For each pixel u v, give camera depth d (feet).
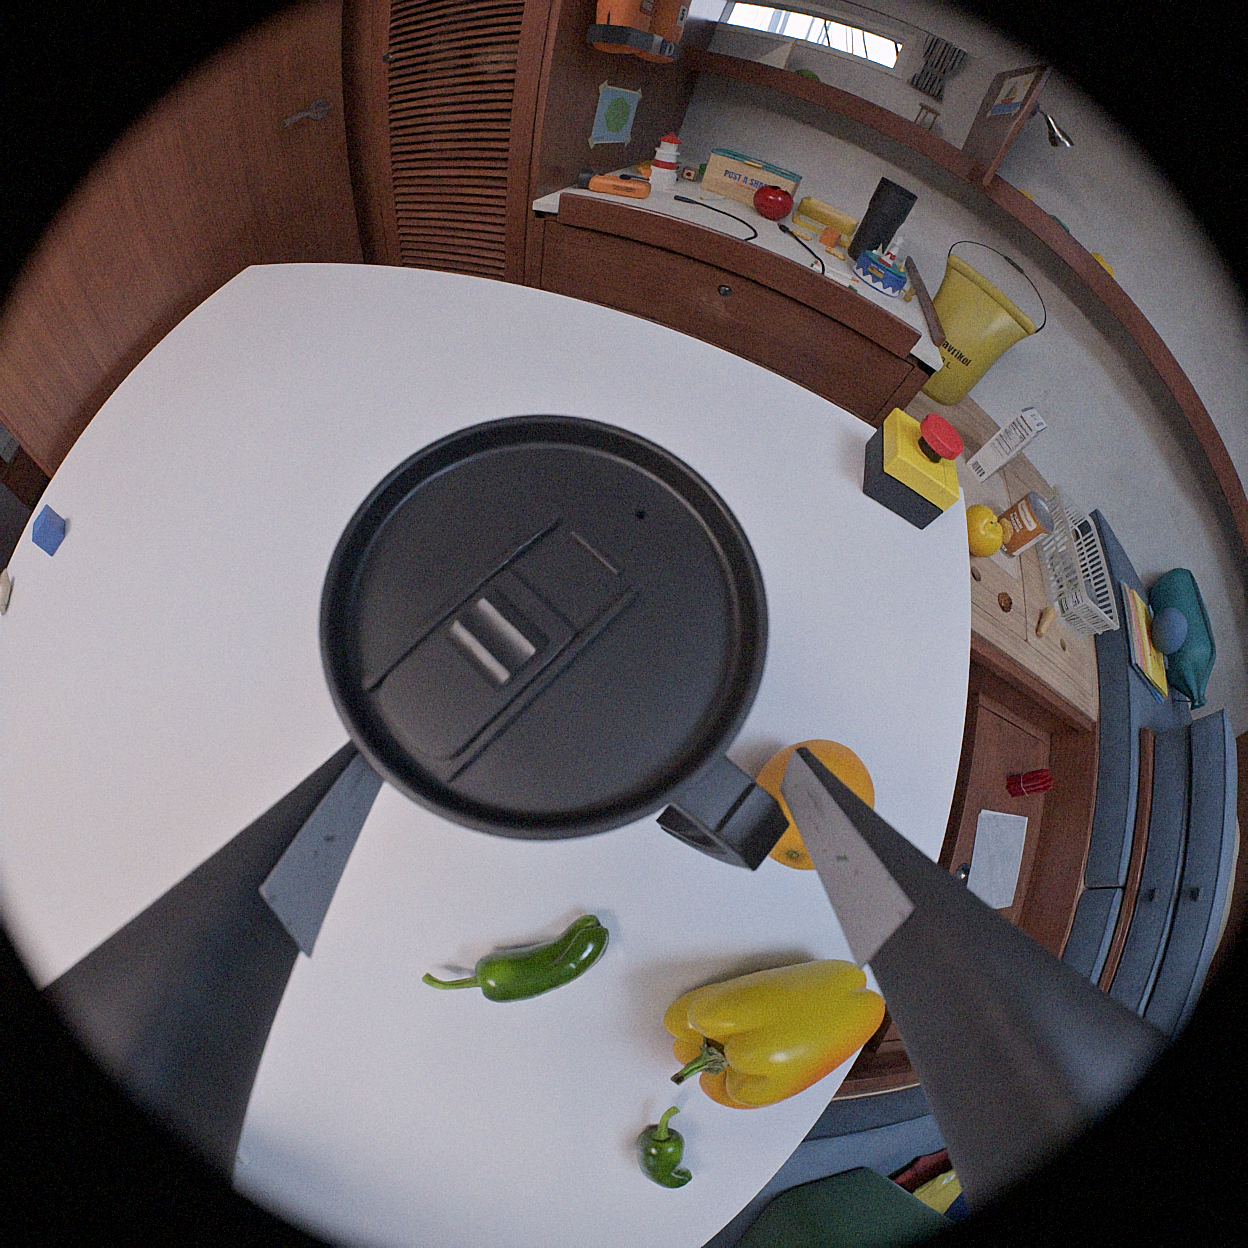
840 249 2.219
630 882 0.677
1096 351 1.745
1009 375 2.522
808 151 2.214
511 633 0.240
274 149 0.860
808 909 0.691
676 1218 0.299
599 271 2.169
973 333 2.018
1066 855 1.630
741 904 0.684
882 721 0.857
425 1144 0.355
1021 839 1.933
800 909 0.690
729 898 0.686
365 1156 0.286
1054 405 2.349
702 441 1.050
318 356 1.000
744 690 0.243
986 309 1.886
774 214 2.089
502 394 1.014
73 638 0.551
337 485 0.855
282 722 0.663
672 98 1.988
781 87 1.527
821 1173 0.526
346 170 1.427
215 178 0.693
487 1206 0.274
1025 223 1.321
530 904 0.637
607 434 0.295
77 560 0.619
